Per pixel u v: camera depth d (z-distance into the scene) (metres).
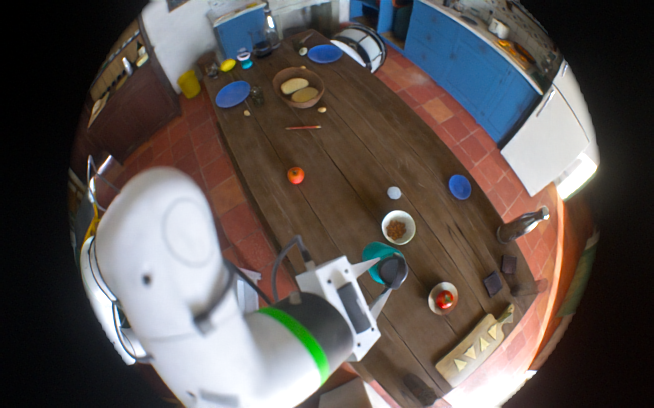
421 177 0.934
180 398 0.078
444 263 0.803
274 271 0.286
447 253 0.820
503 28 1.183
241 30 1.653
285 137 1.007
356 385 1.097
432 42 1.855
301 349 0.164
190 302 0.109
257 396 0.110
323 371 0.167
